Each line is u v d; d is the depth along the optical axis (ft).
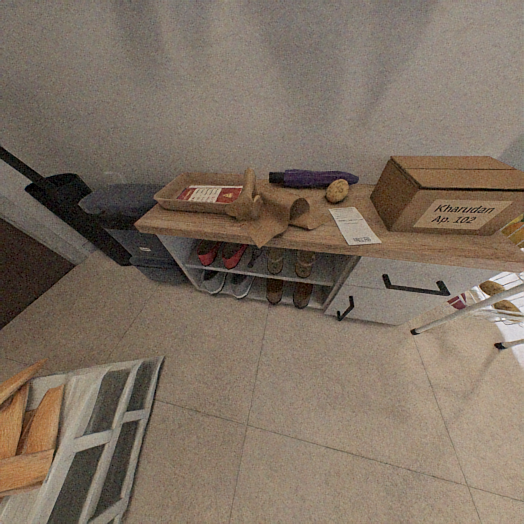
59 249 2.875
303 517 1.315
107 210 1.709
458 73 1.113
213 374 1.955
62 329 2.373
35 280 2.674
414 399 1.747
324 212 1.439
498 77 1.096
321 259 2.028
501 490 1.363
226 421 1.690
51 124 1.886
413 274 1.314
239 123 1.552
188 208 1.482
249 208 1.206
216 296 2.629
